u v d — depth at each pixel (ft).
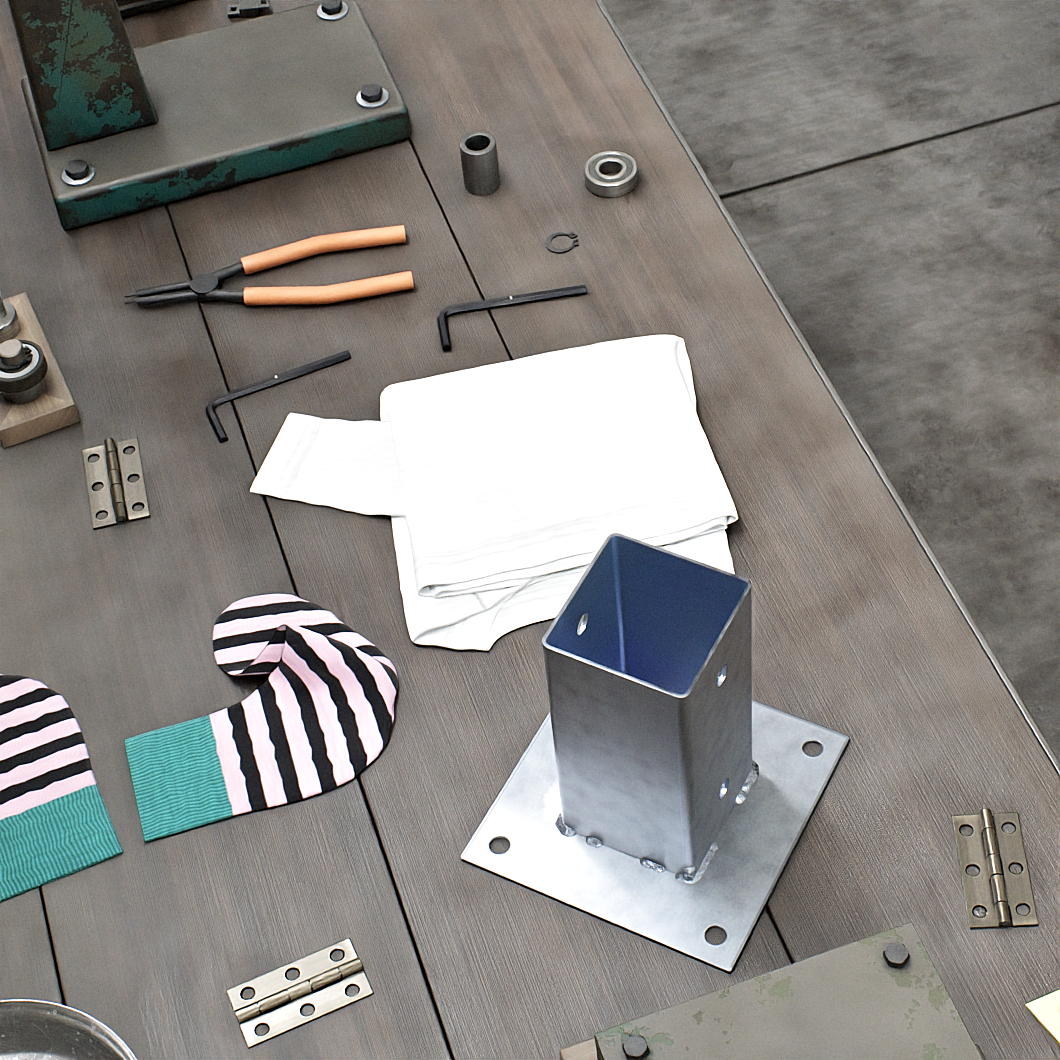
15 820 3.820
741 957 3.579
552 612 4.069
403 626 4.072
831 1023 3.185
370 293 4.650
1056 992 3.498
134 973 3.616
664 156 4.928
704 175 4.880
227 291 4.661
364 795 3.848
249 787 3.839
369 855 3.744
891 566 4.108
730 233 4.746
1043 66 9.493
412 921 3.654
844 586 4.082
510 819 3.770
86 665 4.049
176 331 4.630
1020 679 7.336
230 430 4.430
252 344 4.592
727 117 9.372
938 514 7.835
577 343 4.545
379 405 4.455
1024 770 3.791
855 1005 3.202
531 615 4.067
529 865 3.707
